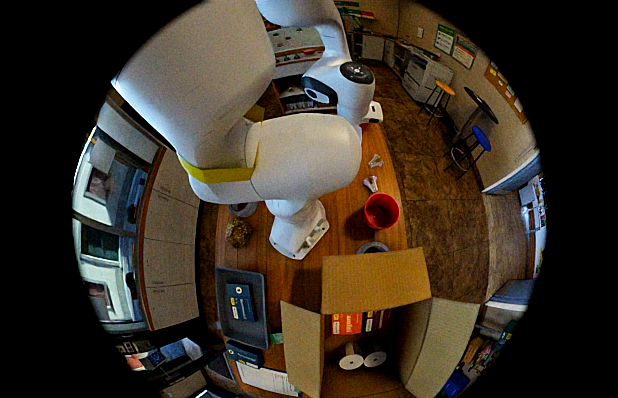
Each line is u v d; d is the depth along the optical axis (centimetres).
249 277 47.6
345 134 13.1
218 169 10.7
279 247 48.4
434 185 130.5
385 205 43.6
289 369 25.3
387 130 156.0
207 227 155.6
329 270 29.5
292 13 5.6
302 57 96.8
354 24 131.7
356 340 36.8
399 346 27.4
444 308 16.6
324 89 24.3
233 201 18.2
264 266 48.4
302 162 13.6
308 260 47.1
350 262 29.8
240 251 50.9
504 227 87.6
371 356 28.0
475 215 110.4
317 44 91.1
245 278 47.7
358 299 25.0
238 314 41.9
